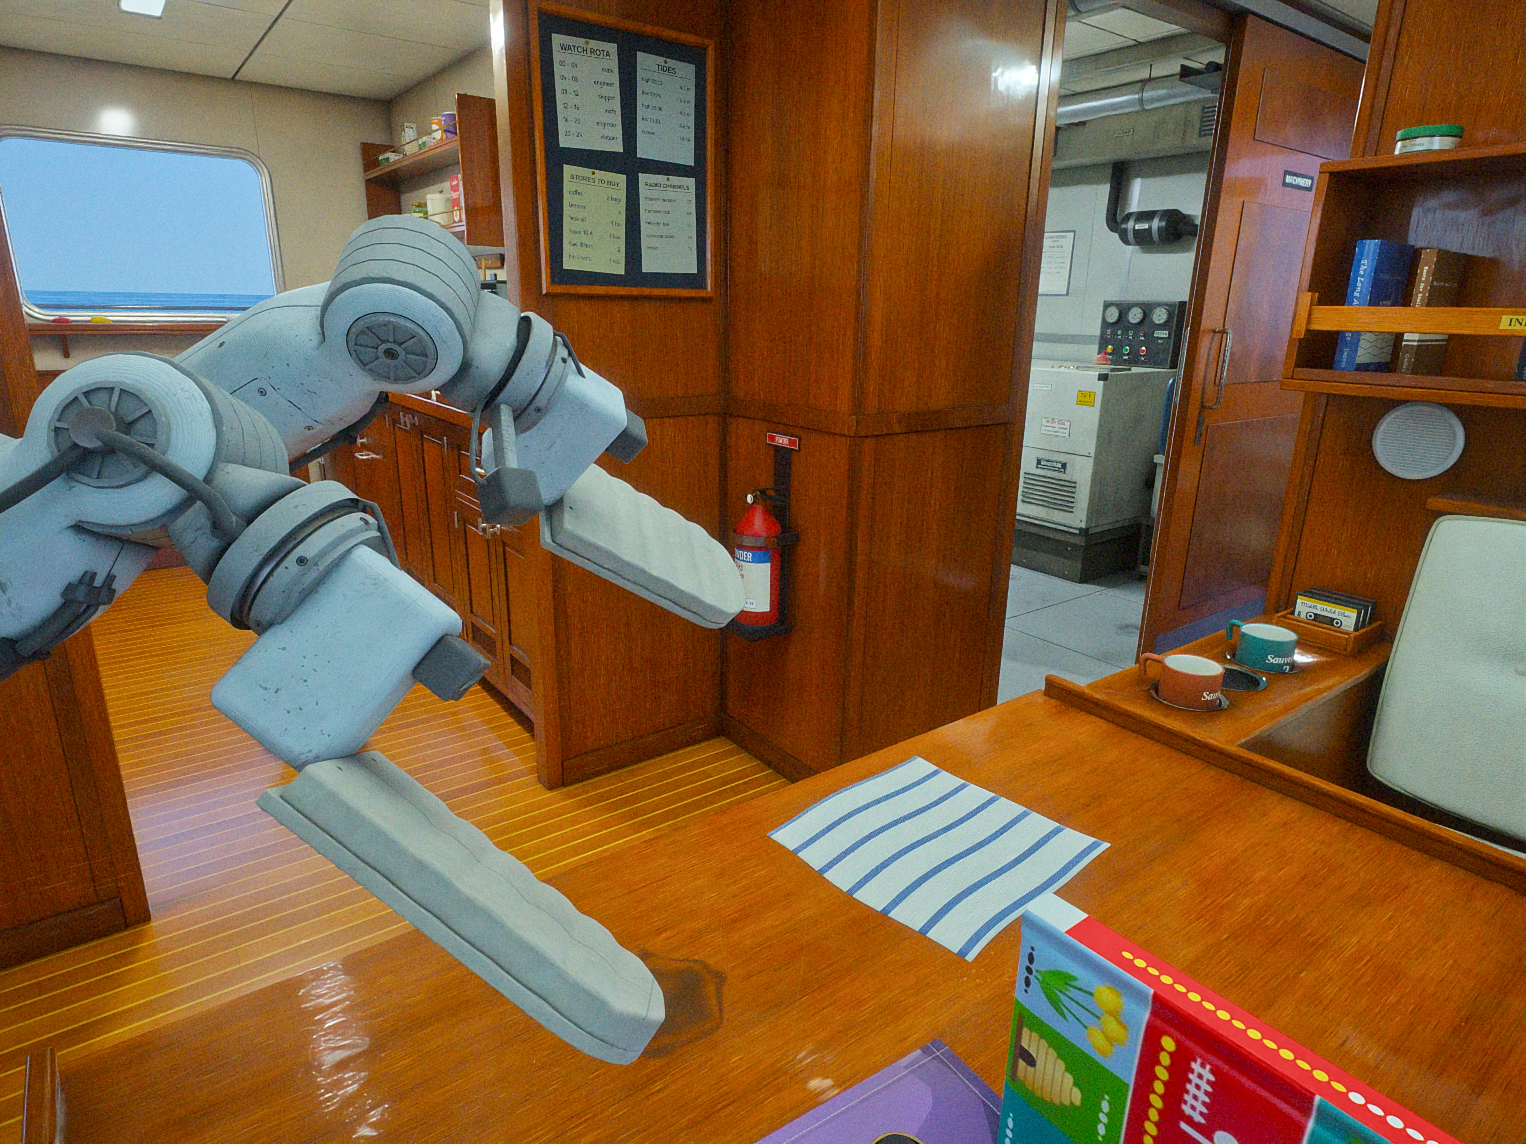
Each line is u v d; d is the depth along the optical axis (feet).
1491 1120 1.731
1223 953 2.168
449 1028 1.899
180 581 12.377
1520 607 4.044
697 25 6.500
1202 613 9.794
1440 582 4.319
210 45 10.497
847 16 5.660
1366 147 4.603
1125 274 13.893
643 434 1.787
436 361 1.477
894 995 2.015
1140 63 9.672
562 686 7.123
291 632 1.117
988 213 6.479
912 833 2.635
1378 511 4.830
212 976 5.226
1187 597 9.460
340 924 5.681
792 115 6.218
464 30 9.686
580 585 7.018
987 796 2.841
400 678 1.142
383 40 10.126
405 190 13.312
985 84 6.159
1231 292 8.511
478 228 10.315
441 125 10.893
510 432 1.546
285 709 1.102
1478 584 4.177
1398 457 4.685
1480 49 4.192
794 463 6.813
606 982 1.083
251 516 1.105
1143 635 9.326
